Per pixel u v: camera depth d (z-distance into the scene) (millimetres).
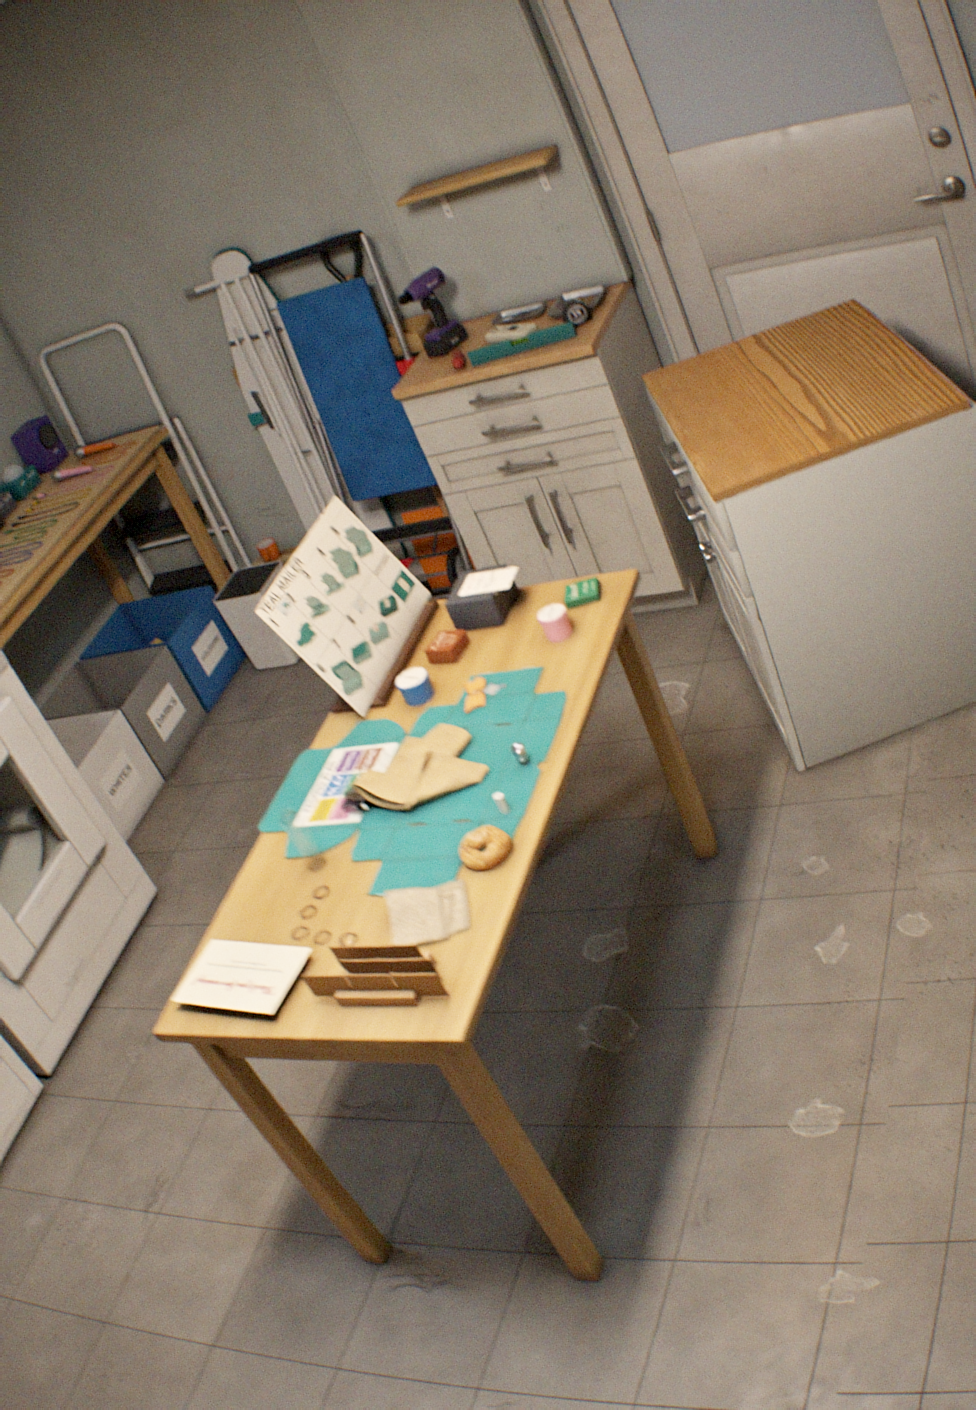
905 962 2765
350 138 3883
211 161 4052
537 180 3736
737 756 3494
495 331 3832
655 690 2993
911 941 2802
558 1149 2730
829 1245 2313
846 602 3111
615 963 3089
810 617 3124
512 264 3931
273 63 3780
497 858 2273
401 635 2960
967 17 3110
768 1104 2621
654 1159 2621
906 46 3226
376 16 3528
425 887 2305
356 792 2556
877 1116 2495
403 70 3620
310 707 4480
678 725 3686
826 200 3594
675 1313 2322
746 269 3813
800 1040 2716
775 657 3172
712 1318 2284
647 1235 2483
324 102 3826
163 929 3825
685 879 3217
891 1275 2210
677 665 3903
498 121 3649
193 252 4287
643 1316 2341
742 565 3039
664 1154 2622
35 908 3446
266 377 4425
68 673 4687
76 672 4723
